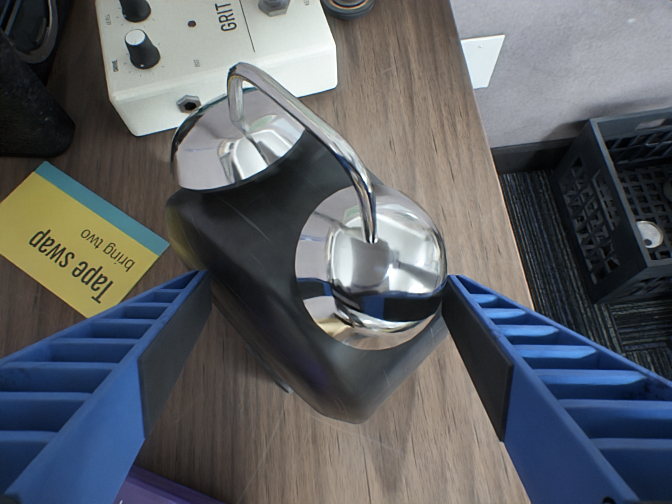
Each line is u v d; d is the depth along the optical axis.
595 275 1.086
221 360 0.239
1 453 0.070
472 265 0.253
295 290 0.132
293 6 0.273
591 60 0.883
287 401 0.231
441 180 0.271
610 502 0.063
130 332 0.110
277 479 0.219
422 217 0.127
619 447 0.071
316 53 0.263
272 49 0.262
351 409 0.151
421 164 0.275
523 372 0.091
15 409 0.080
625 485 0.063
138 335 0.110
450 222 0.262
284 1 0.270
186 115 0.277
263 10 0.270
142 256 0.259
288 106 0.105
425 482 0.217
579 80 0.928
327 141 0.102
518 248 1.114
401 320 0.123
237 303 0.147
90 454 0.077
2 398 0.080
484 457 0.220
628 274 0.914
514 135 1.064
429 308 0.127
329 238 0.120
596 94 0.971
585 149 1.000
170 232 0.163
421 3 0.319
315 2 0.274
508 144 1.093
